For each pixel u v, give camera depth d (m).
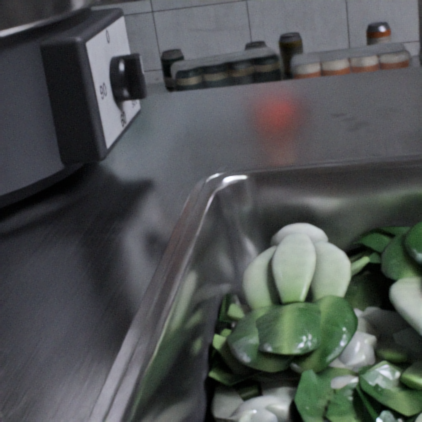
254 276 0.384
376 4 3.348
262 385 0.336
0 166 0.578
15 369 0.415
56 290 0.492
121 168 0.691
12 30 0.549
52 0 0.574
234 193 0.441
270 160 0.656
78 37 0.581
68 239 0.563
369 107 0.753
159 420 0.279
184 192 0.616
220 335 0.366
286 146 0.683
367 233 0.436
